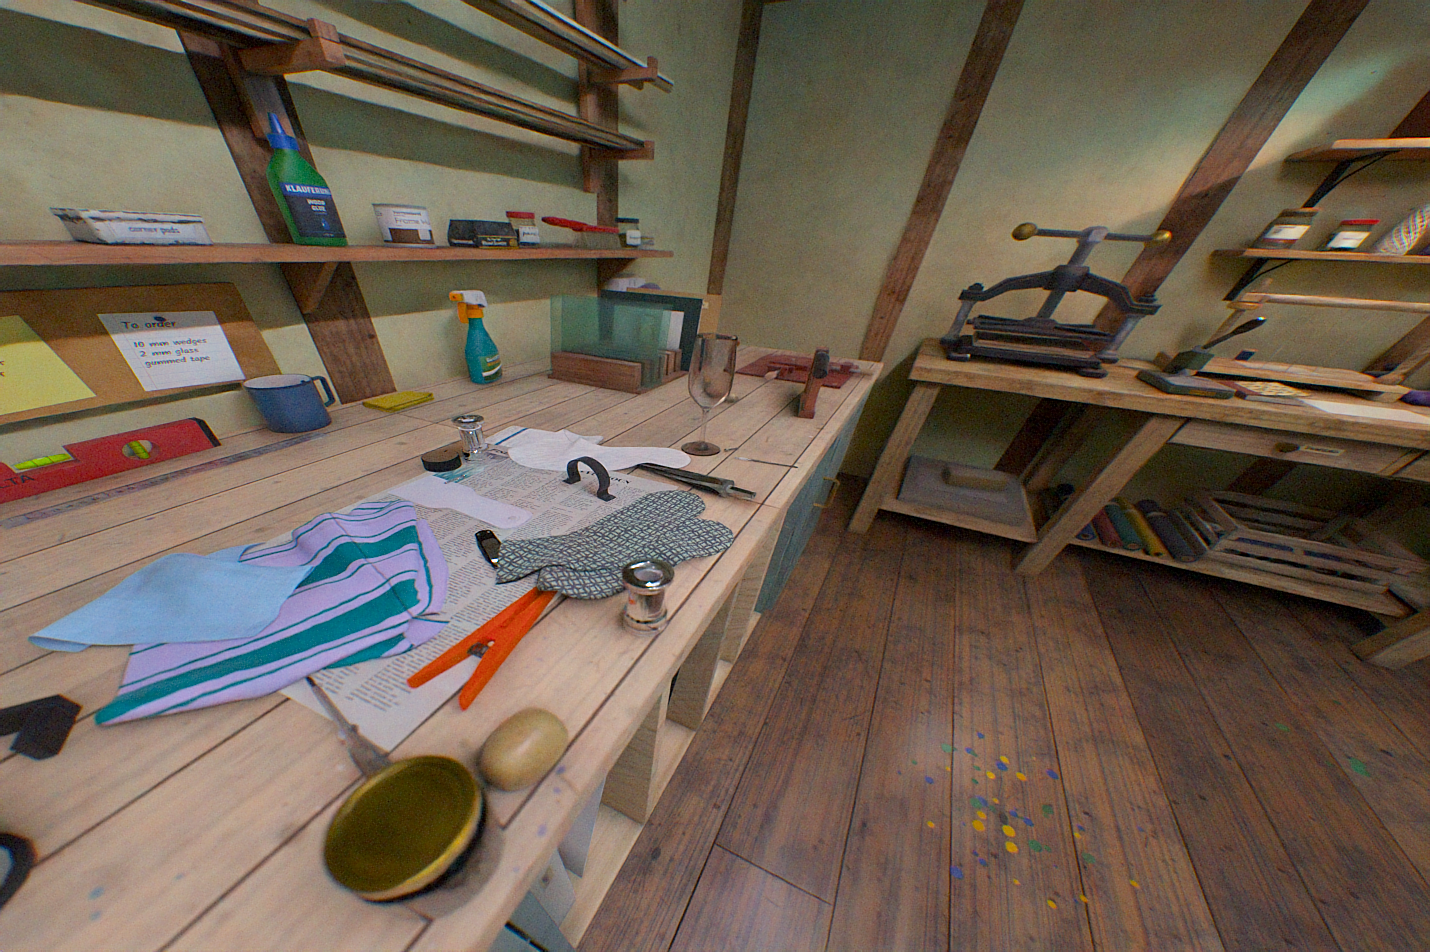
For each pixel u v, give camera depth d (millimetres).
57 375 537
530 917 371
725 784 990
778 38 1532
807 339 2067
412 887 174
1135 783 1030
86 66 489
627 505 549
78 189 515
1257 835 946
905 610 1493
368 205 764
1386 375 1223
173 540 458
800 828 922
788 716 1139
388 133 749
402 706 310
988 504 1702
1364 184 1225
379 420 763
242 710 303
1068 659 1340
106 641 344
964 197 1570
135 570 418
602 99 1085
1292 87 1181
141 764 271
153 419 641
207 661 330
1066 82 1333
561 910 674
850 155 1631
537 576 434
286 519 499
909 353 1926
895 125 1537
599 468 549
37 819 244
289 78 625
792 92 1597
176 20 483
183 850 235
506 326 1113
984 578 1659
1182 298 1494
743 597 996
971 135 1471
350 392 849
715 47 1384
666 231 1540
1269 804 1002
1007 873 870
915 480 1854
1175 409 1186
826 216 1766
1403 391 1200
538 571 440
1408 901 858
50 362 529
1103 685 1264
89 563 423
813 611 1471
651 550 470
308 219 616
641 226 1413
